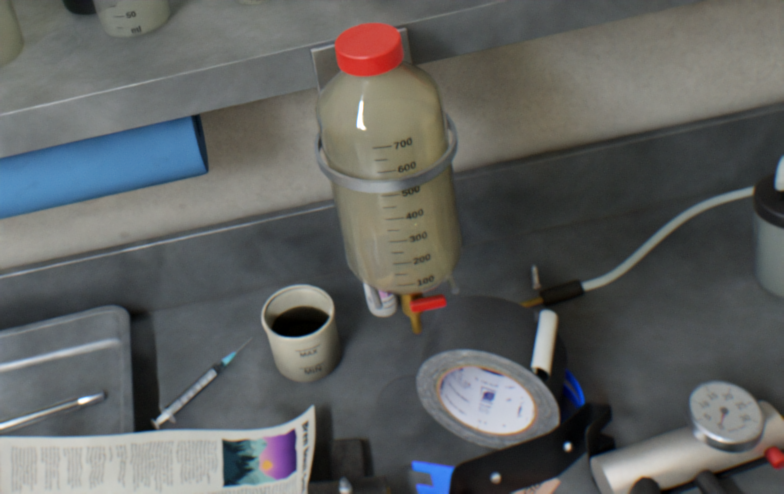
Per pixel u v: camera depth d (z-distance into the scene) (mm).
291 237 1050
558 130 1023
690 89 1007
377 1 749
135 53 766
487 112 1010
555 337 833
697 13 969
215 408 956
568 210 1049
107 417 973
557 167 1024
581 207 1048
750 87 1009
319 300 980
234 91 720
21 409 1007
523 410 843
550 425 811
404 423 893
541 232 1057
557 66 989
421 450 866
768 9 970
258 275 1072
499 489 808
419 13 720
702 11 968
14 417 982
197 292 1079
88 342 1059
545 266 1015
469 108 1007
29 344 1057
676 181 1038
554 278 998
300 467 862
